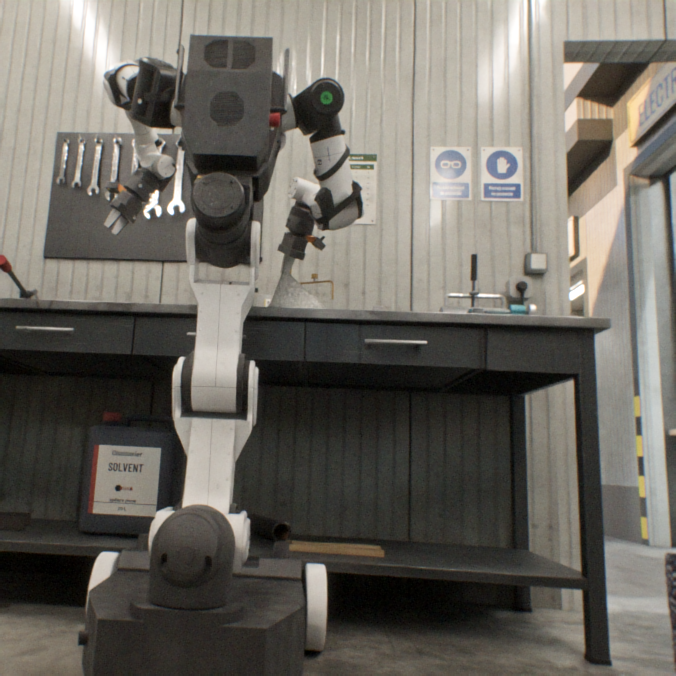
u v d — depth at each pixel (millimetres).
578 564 2342
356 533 2419
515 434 2349
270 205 2681
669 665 1695
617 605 2464
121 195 2067
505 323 1802
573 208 6524
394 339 1848
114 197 2727
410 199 2640
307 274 2615
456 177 2637
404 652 1661
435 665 1566
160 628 1133
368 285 2588
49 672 1374
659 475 4960
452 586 2360
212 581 1165
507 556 2071
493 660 1637
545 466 2412
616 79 5528
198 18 2865
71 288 2681
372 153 2689
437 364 1825
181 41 2851
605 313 5728
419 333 1845
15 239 2740
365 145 2697
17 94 2864
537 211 2591
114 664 1125
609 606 2435
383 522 2419
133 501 2037
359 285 2591
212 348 1537
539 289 2533
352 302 2580
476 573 1723
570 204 6606
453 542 2387
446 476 2432
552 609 2314
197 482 1472
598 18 2720
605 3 2730
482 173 2632
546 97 2675
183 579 1142
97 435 2087
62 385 2609
